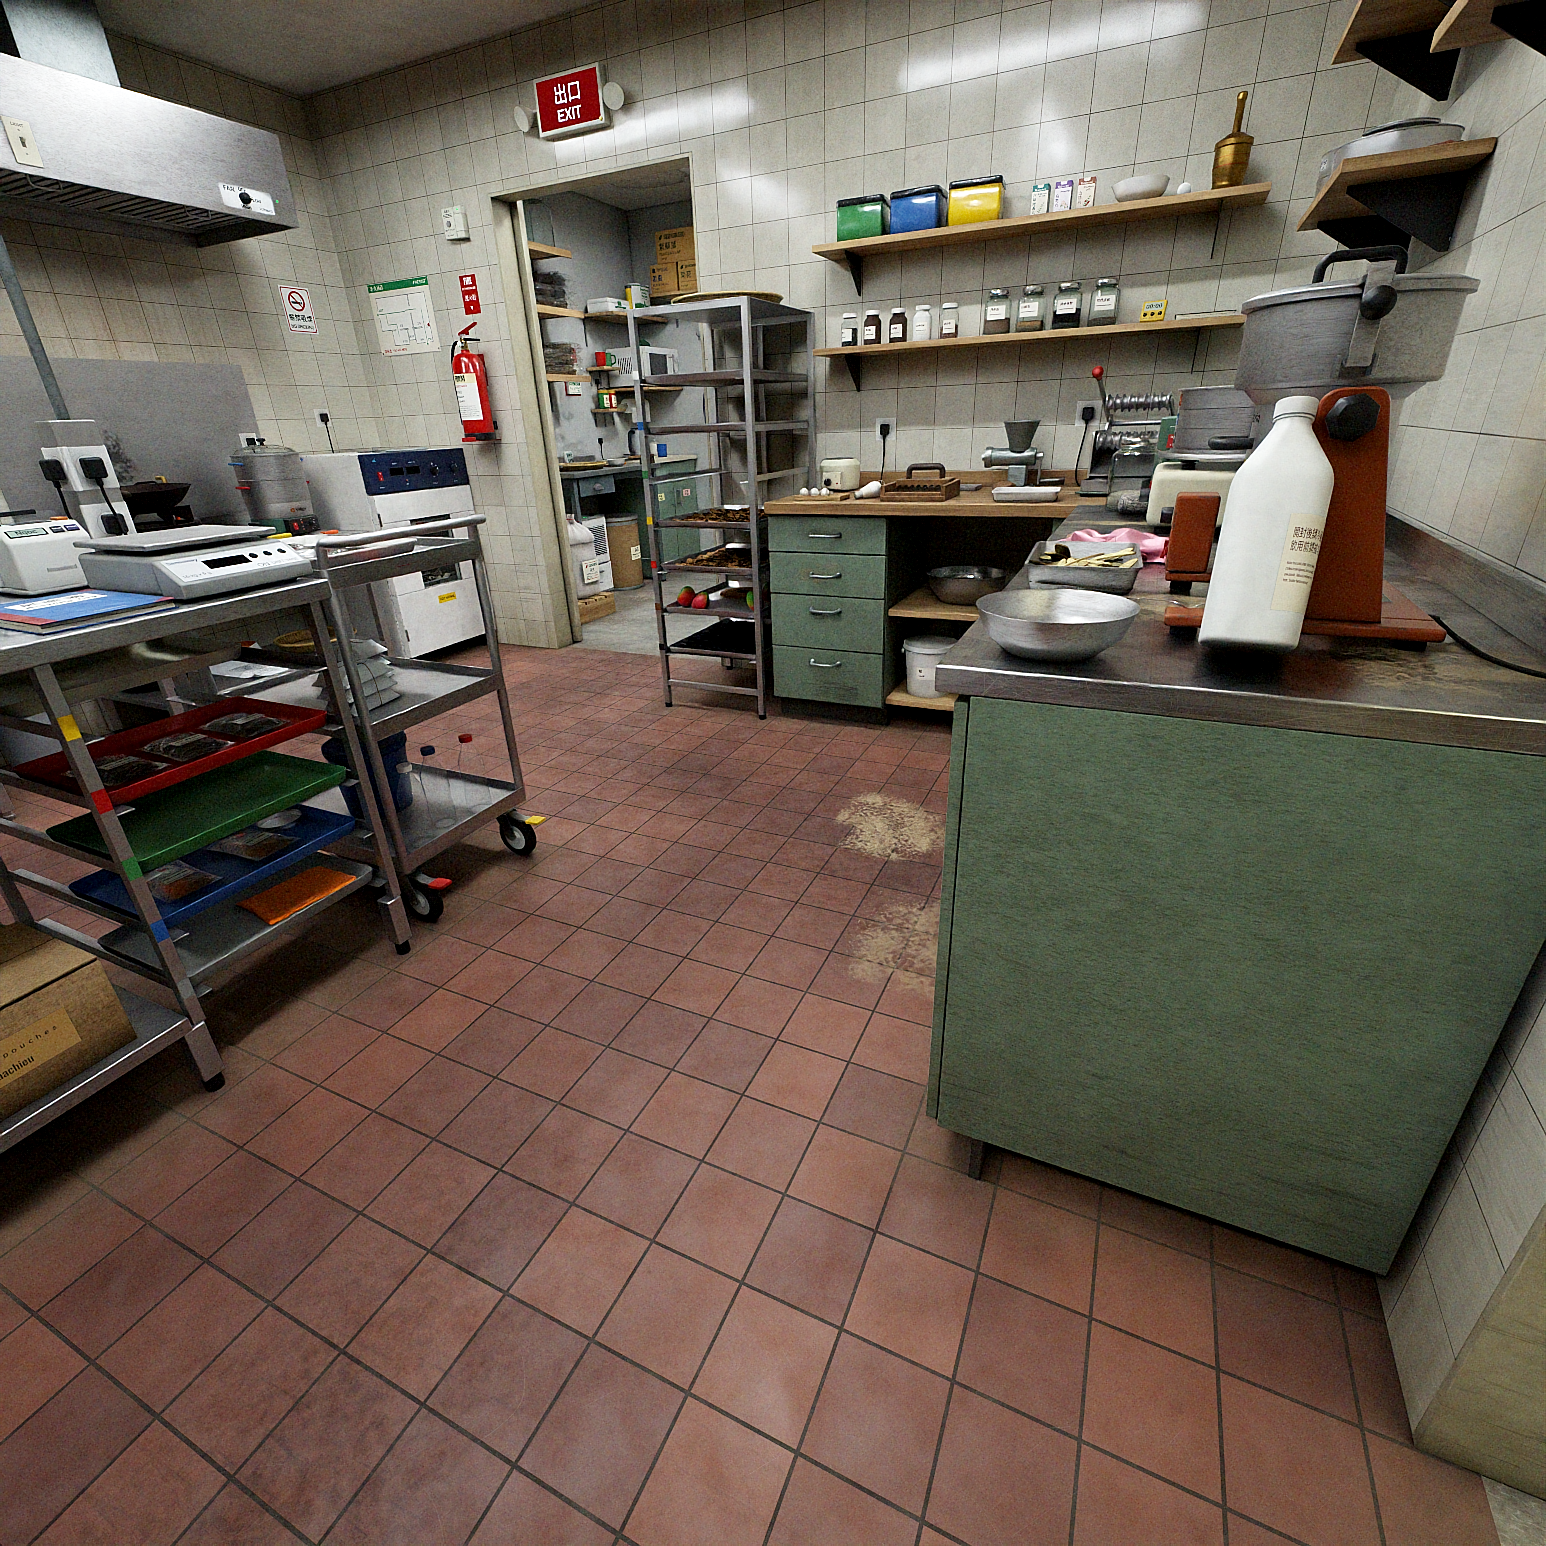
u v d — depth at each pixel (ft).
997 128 8.499
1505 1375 2.691
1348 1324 3.379
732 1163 4.230
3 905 6.921
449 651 14.323
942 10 8.305
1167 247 8.279
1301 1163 3.235
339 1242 3.904
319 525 11.787
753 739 9.813
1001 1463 2.982
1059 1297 3.528
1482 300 4.199
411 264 12.334
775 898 6.547
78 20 8.683
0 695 4.784
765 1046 5.009
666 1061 4.924
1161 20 7.622
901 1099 4.580
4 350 9.396
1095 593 3.274
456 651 14.304
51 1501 2.989
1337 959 2.847
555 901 6.635
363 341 13.338
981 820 3.245
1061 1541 2.770
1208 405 5.544
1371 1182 3.134
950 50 8.409
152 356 10.762
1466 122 4.958
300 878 5.855
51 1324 3.593
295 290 12.341
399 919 5.919
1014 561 10.194
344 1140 4.468
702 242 10.299
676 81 9.675
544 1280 3.690
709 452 11.420
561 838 7.647
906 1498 2.897
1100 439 8.480
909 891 6.564
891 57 8.654
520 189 11.079
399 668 7.212
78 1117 4.697
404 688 6.640
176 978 4.536
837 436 10.539
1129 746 2.867
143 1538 2.877
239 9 9.507
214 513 11.755
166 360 10.918
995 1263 3.680
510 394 12.494
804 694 10.122
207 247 11.166
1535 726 2.332
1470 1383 2.762
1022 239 8.794
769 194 9.727
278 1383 3.332
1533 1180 2.527
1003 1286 3.582
